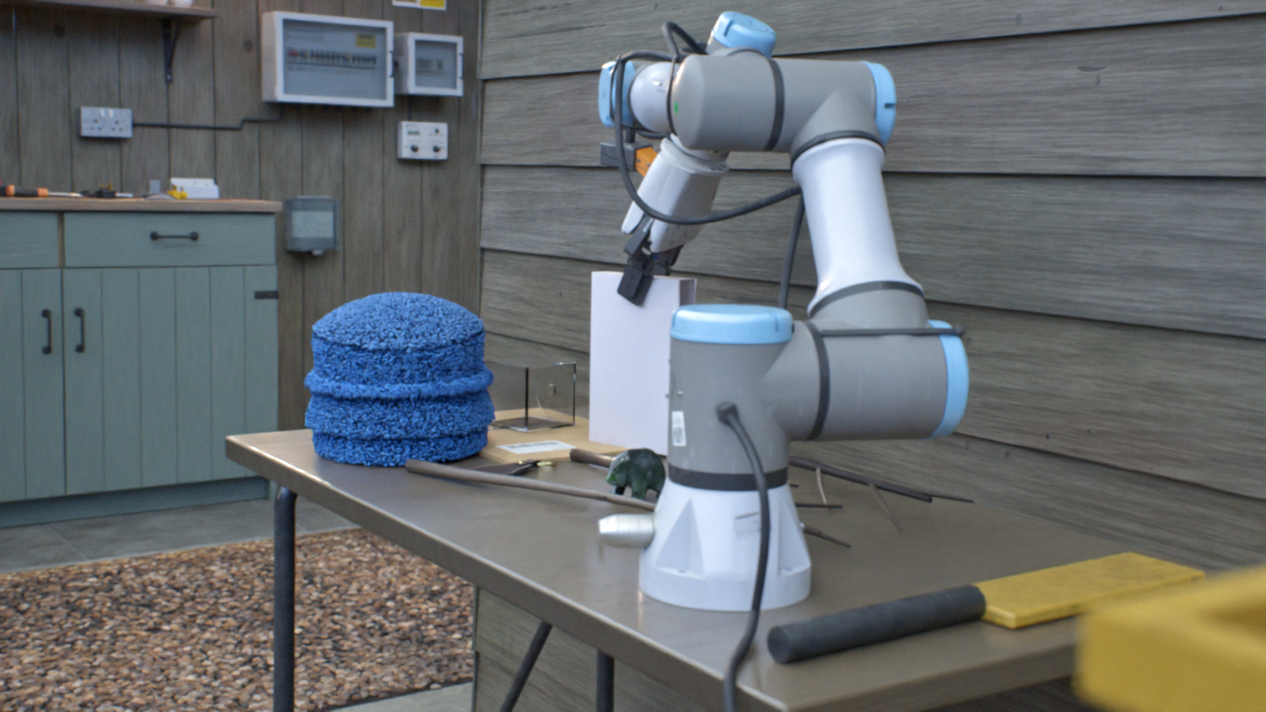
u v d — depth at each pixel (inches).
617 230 76.81
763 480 38.65
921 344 43.21
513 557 46.47
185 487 175.75
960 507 55.06
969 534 50.94
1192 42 48.40
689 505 41.99
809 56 64.00
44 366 163.51
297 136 198.53
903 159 59.10
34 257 161.79
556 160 81.42
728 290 69.43
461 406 61.02
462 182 212.81
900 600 39.50
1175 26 48.94
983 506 56.55
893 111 47.46
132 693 114.98
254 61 194.28
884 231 45.37
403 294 63.09
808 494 56.59
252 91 194.52
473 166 213.54
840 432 42.96
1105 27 51.22
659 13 72.91
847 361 42.32
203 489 176.97
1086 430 52.26
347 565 151.53
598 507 53.57
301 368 202.09
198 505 177.02
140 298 168.41
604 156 62.13
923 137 58.22
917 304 44.08
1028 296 54.10
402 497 54.55
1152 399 50.07
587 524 50.97
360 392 59.46
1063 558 48.10
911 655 37.95
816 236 45.90
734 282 69.07
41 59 180.09
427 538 49.36
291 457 61.56
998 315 55.70
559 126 81.23
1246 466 47.19
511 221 86.13
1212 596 10.74
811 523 51.90
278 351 200.04
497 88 87.18
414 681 118.32
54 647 125.48
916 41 58.21
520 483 54.86
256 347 176.44
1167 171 49.02
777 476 42.32
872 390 42.44
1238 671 9.40
